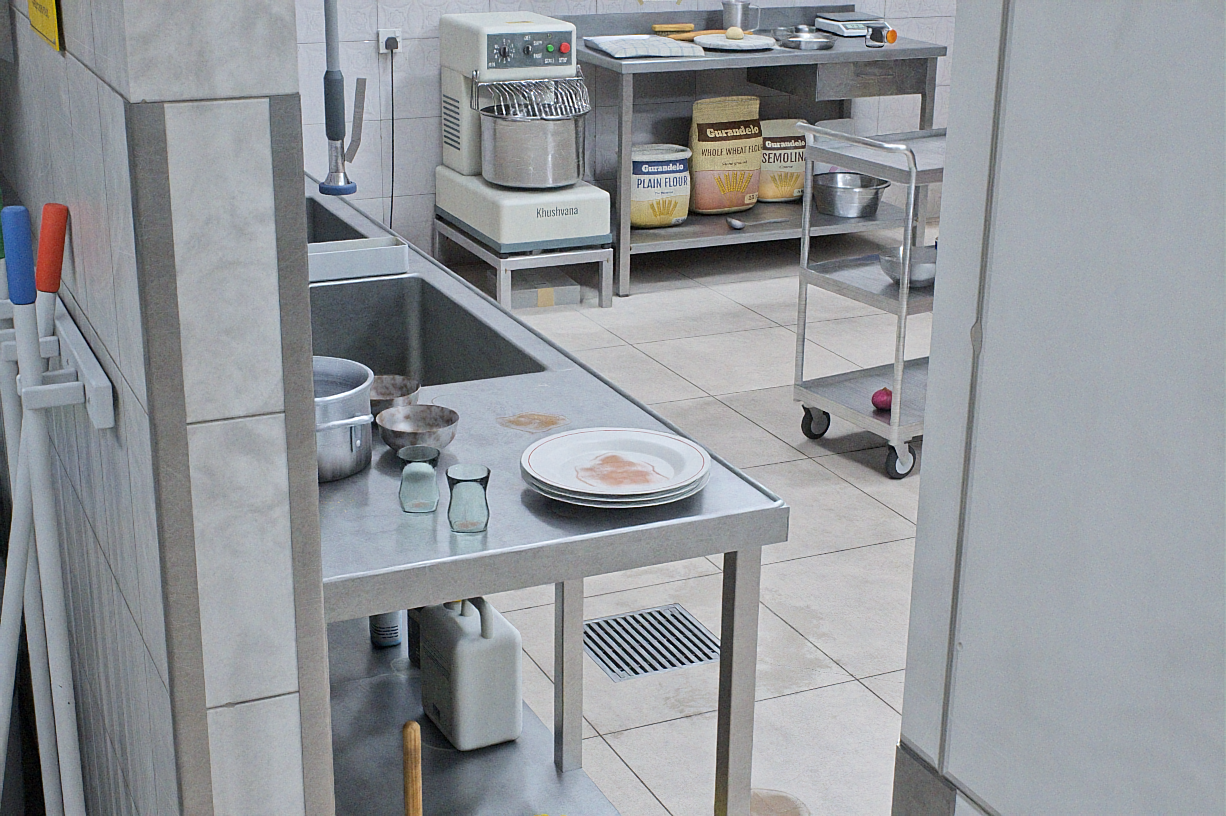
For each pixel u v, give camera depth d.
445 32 6.530
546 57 6.336
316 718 1.793
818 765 3.400
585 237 6.339
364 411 2.346
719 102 6.919
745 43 6.541
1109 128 0.390
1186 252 0.373
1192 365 0.376
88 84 1.737
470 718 3.004
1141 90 0.380
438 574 2.080
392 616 3.389
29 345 1.824
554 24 6.330
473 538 2.153
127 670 2.032
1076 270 0.407
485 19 6.430
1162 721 0.400
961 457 0.458
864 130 7.630
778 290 6.729
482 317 3.075
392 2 6.579
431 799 2.893
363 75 6.619
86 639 2.379
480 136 6.538
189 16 1.528
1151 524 0.394
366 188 6.760
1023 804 0.453
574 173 6.313
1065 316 0.413
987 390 0.444
